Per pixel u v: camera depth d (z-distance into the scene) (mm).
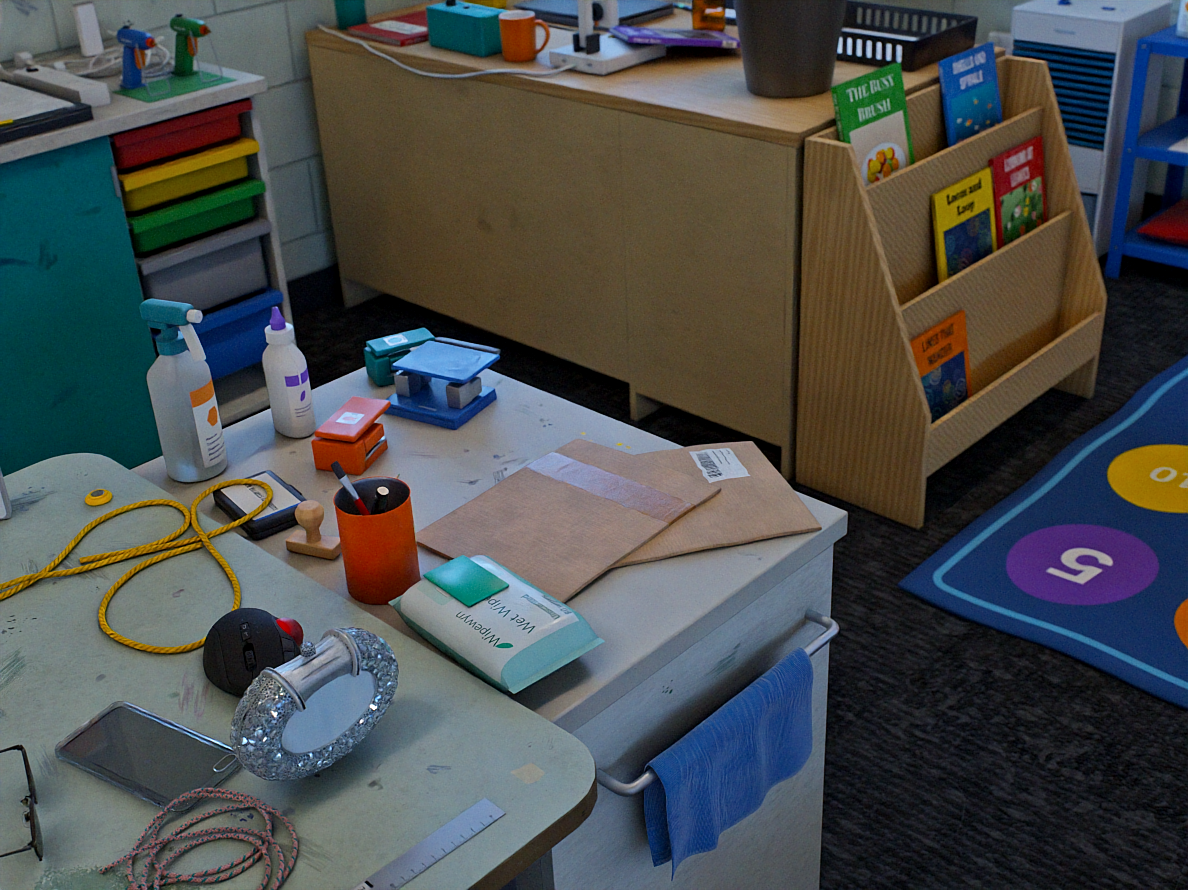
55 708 1291
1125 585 2528
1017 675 2331
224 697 1293
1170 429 3007
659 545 1508
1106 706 2253
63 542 1543
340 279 3864
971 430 2769
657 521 1542
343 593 1466
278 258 3068
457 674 1307
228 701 1288
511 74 3029
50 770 1217
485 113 3134
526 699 1302
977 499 2816
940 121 2870
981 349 2903
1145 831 2014
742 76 2920
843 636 2446
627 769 1392
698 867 1559
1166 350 3359
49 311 2698
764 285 2758
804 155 2579
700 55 3090
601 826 1389
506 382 1881
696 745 1378
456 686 1291
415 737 1232
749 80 2790
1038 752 2168
